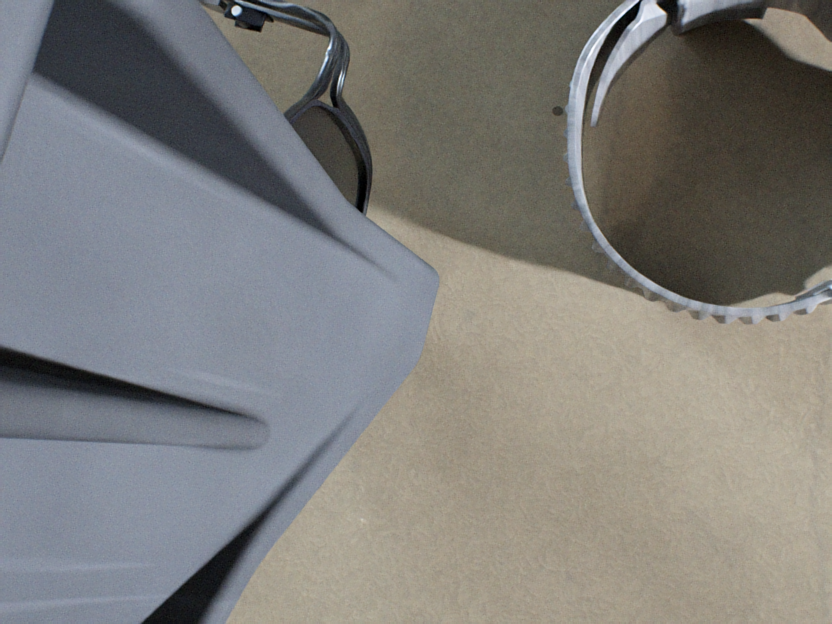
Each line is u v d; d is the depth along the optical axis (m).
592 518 0.125
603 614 0.124
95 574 0.071
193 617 0.076
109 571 0.072
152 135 0.067
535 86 0.131
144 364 0.071
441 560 0.129
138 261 0.069
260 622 0.135
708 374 0.122
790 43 0.123
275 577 0.135
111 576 0.072
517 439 0.128
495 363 0.129
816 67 0.122
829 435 0.118
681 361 0.123
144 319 0.071
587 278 0.127
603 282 0.127
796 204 0.121
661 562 0.122
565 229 0.128
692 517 0.122
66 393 0.051
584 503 0.125
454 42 0.134
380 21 0.137
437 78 0.134
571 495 0.126
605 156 0.128
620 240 0.126
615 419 0.125
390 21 0.137
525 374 0.128
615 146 0.127
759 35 0.124
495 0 0.133
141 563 0.075
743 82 0.124
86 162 0.063
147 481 0.074
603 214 0.127
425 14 0.135
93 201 0.065
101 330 0.067
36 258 0.061
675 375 0.123
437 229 0.133
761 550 0.119
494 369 0.129
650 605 0.122
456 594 0.129
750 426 0.121
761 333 0.121
